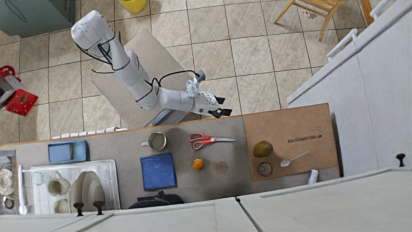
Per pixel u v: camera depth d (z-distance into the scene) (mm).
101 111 2323
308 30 2429
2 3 1842
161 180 1329
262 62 2382
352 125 1244
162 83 1573
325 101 1522
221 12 2456
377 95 1011
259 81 2356
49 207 1312
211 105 1156
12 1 1855
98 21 838
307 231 368
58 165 1340
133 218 721
